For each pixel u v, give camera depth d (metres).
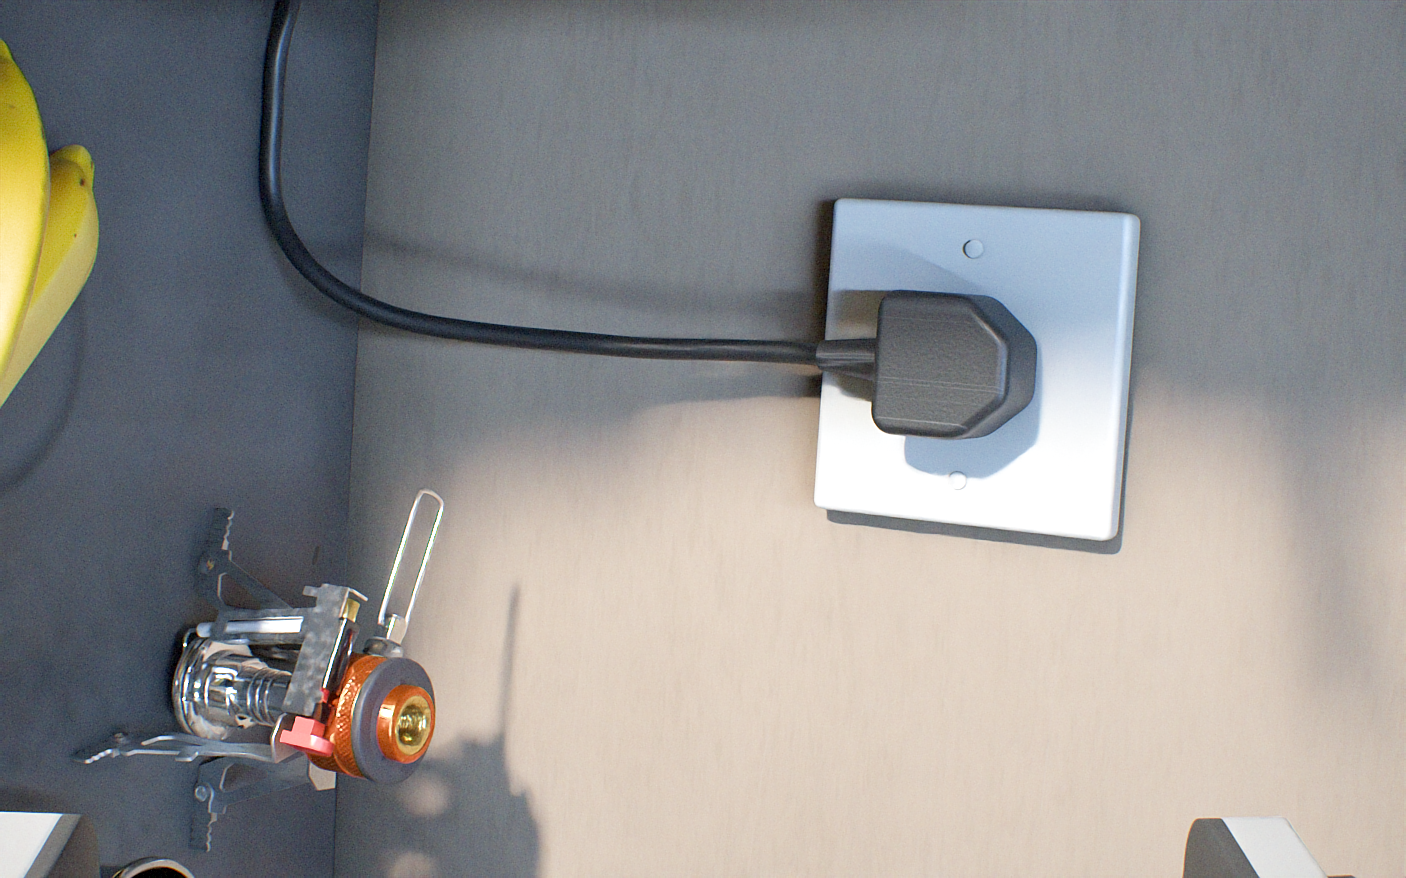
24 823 0.165
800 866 0.651
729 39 0.652
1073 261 0.596
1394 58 0.563
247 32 0.644
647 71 0.665
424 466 0.708
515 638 0.694
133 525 0.622
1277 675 0.584
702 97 0.657
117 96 0.600
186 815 0.652
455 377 0.701
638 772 0.675
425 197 0.704
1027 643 0.616
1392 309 0.566
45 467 0.590
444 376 0.703
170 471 0.634
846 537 0.641
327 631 0.606
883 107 0.630
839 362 0.609
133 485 0.621
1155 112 0.594
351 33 0.686
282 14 0.647
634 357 0.637
